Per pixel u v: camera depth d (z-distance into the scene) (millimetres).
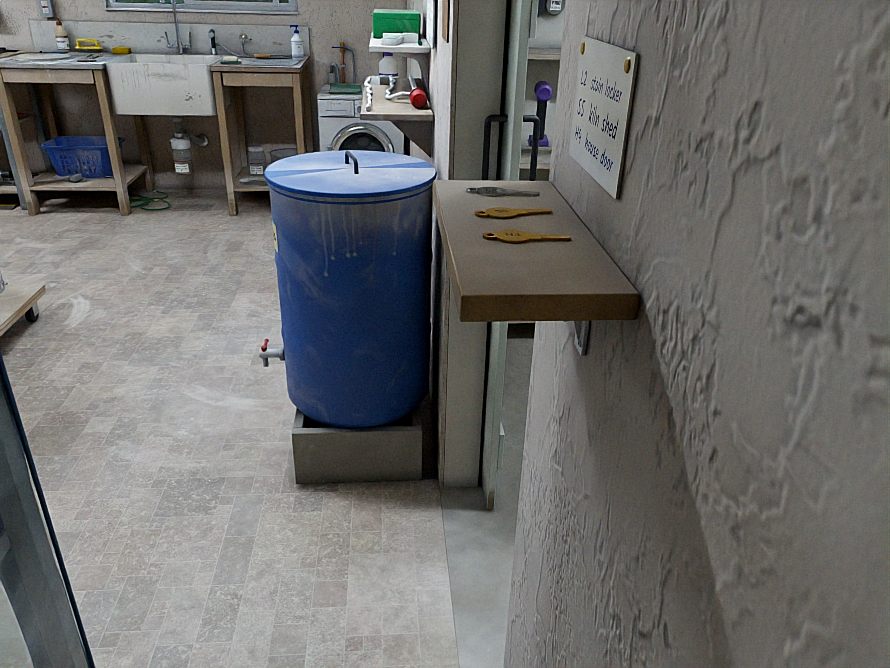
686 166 362
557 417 646
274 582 1823
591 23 524
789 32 269
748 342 302
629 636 458
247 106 4783
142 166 4814
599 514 520
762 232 290
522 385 2730
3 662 1595
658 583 408
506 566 1894
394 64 4280
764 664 293
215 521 2017
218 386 2664
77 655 822
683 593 373
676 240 376
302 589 1805
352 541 1961
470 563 1900
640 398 433
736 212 311
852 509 236
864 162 228
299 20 4567
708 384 341
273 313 3237
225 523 2011
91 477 2175
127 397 2580
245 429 2421
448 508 2093
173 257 3821
